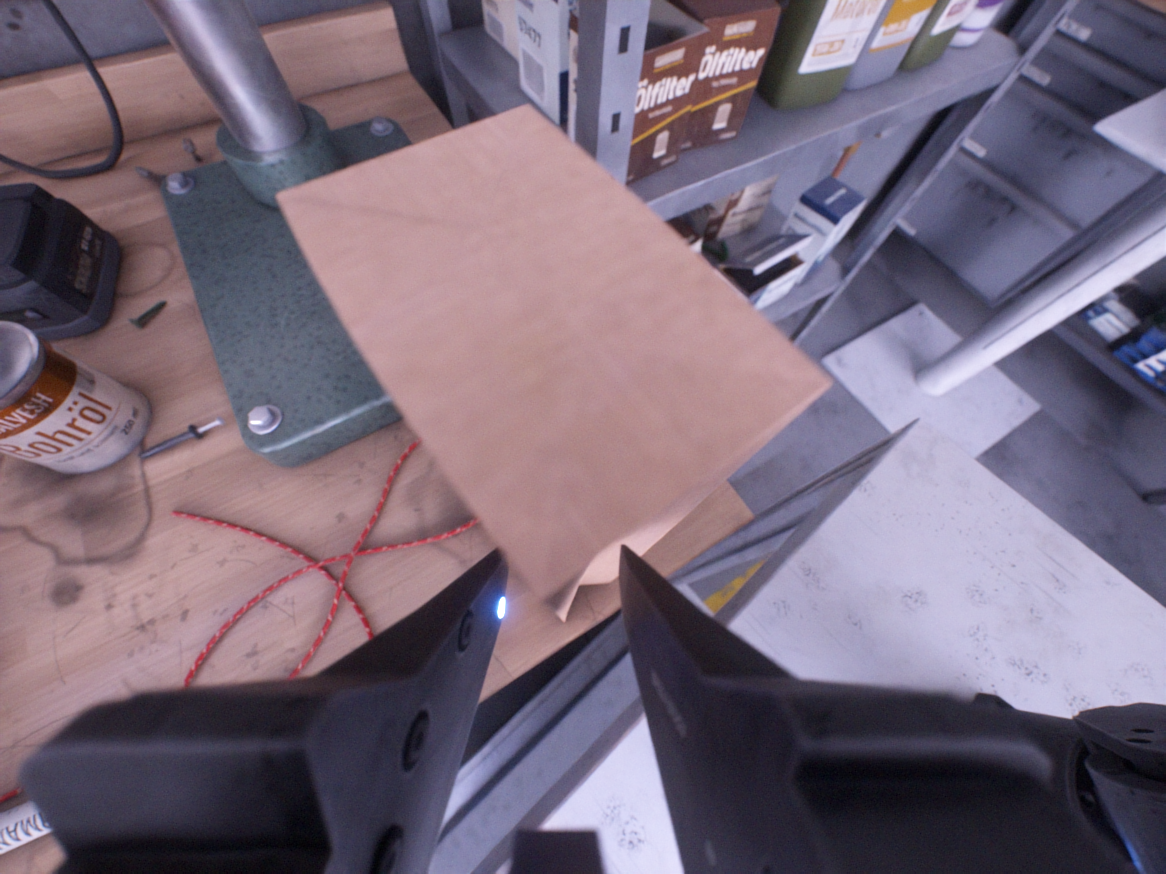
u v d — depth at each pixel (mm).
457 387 55
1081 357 1553
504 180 73
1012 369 1516
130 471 308
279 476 311
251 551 289
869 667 244
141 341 353
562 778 254
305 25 453
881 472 294
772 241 835
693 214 945
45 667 256
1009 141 1212
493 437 53
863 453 361
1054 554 276
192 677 257
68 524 291
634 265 66
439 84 575
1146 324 1372
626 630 110
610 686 835
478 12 551
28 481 301
